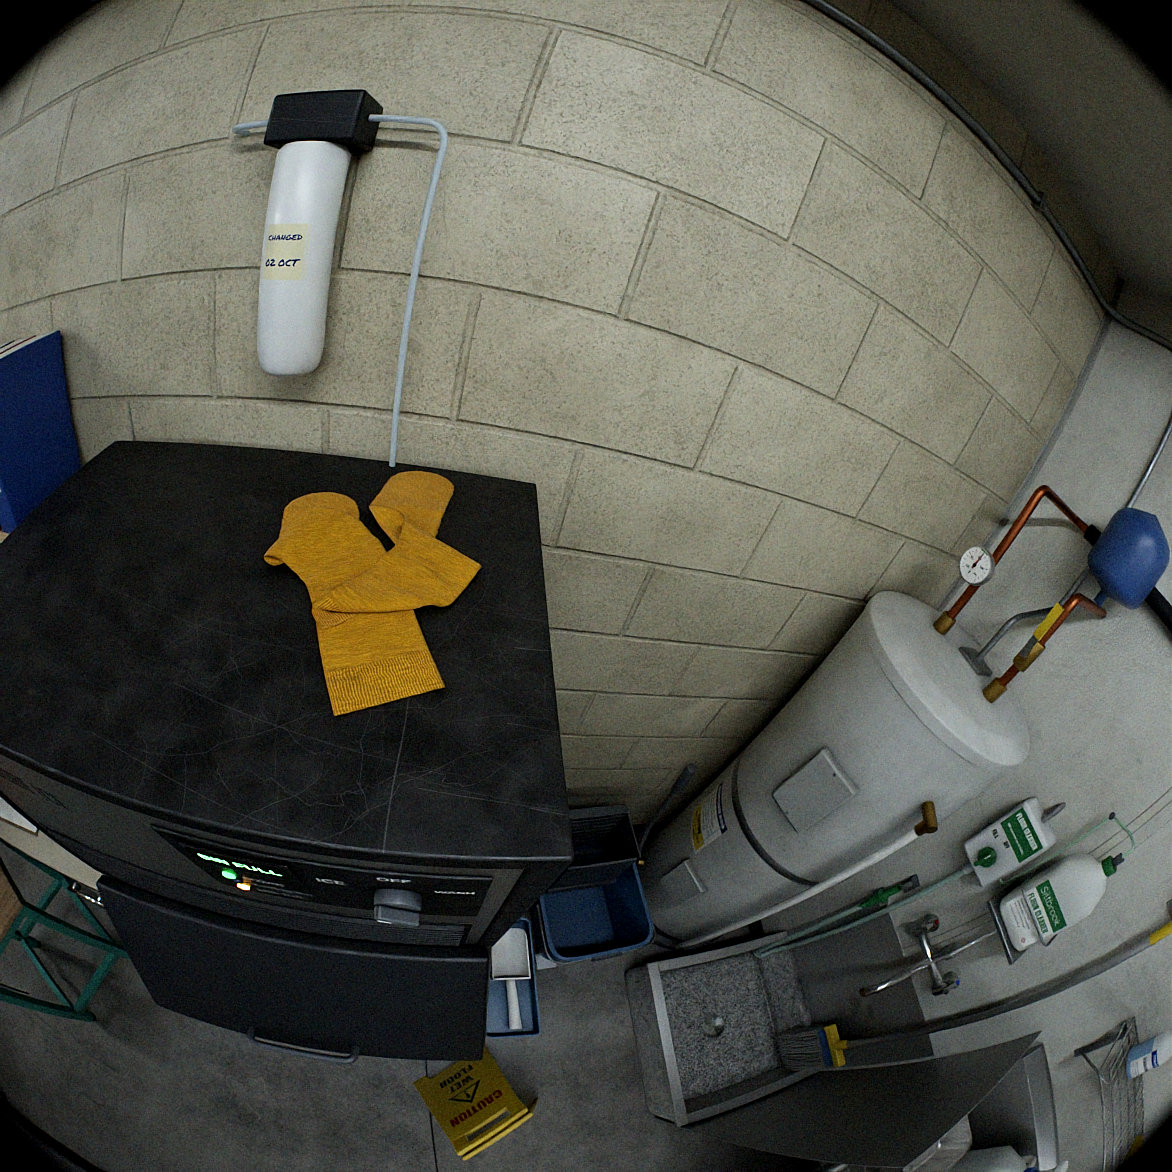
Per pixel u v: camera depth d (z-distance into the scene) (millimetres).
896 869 1061
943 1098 391
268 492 494
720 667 1131
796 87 324
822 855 890
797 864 944
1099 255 393
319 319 450
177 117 211
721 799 1200
